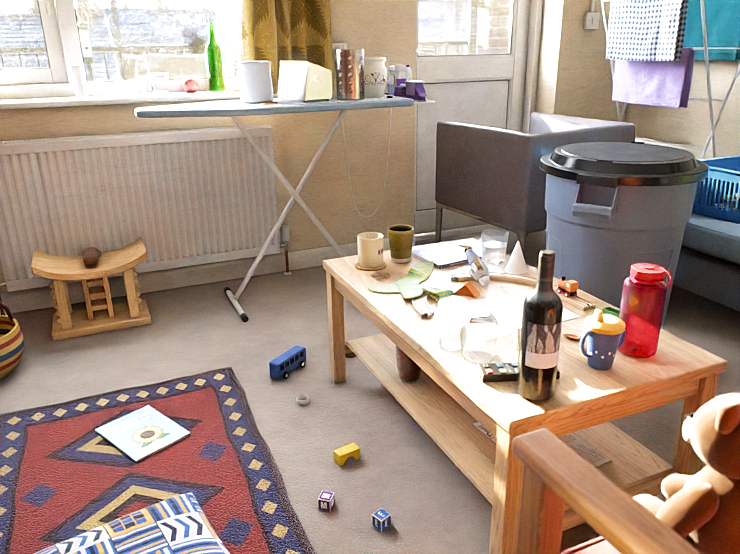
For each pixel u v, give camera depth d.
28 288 2.742
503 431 1.234
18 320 2.751
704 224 2.496
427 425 1.699
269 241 2.852
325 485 1.703
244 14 2.744
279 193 3.165
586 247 2.212
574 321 1.613
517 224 2.895
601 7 3.579
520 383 1.268
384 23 3.105
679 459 1.513
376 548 1.490
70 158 2.649
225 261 3.160
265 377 2.255
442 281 1.892
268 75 2.595
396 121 3.296
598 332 1.333
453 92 3.657
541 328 1.201
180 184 2.860
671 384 1.352
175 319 2.738
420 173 3.739
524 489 0.836
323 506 1.606
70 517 1.593
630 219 2.107
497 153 2.916
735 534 0.803
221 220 2.988
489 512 1.598
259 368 2.318
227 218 2.997
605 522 0.687
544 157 2.379
